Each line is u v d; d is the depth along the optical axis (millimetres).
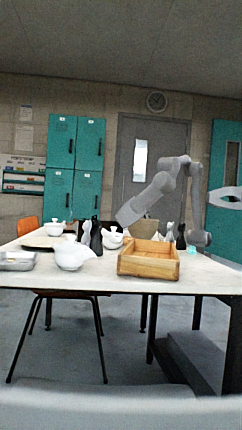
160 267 589
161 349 1308
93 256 609
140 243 893
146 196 950
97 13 1884
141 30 2047
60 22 2009
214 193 684
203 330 1847
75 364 1356
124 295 2464
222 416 143
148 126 3110
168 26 1973
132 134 3095
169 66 2569
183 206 3185
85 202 2618
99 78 2941
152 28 2012
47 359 1378
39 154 2993
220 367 1023
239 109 3213
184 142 3163
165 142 3139
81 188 2608
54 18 1965
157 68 2627
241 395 618
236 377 614
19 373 1243
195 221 1204
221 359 1081
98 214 2636
